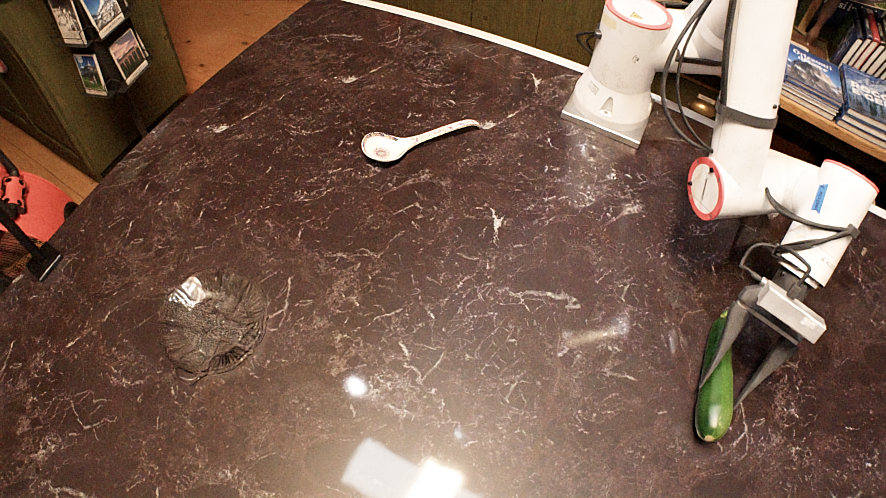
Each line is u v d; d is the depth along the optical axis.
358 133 0.882
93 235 0.757
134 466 0.557
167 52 1.848
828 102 1.190
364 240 0.758
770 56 0.460
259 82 0.967
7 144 2.038
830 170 0.492
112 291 0.699
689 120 0.931
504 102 0.934
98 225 0.769
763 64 0.468
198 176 0.827
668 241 0.766
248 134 0.883
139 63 1.376
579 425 0.609
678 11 0.760
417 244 0.755
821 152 1.864
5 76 1.529
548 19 2.047
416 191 0.811
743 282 0.726
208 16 2.577
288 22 1.095
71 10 1.088
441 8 2.271
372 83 0.960
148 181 0.822
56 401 0.594
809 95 1.213
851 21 1.319
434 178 0.826
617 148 0.876
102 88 1.314
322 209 0.789
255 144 0.868
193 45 2.408
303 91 0.948
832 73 1.251
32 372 0.615
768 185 0.560
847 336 0.668
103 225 0.769
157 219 0.776
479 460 0.586
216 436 0.590
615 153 0.869
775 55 0.459
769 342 0.667
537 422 0.612
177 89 2.000
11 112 1.907
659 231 0.777
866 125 1.156
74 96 1.519
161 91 1.920
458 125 0.865
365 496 0.559
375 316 0.690
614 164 0.854
